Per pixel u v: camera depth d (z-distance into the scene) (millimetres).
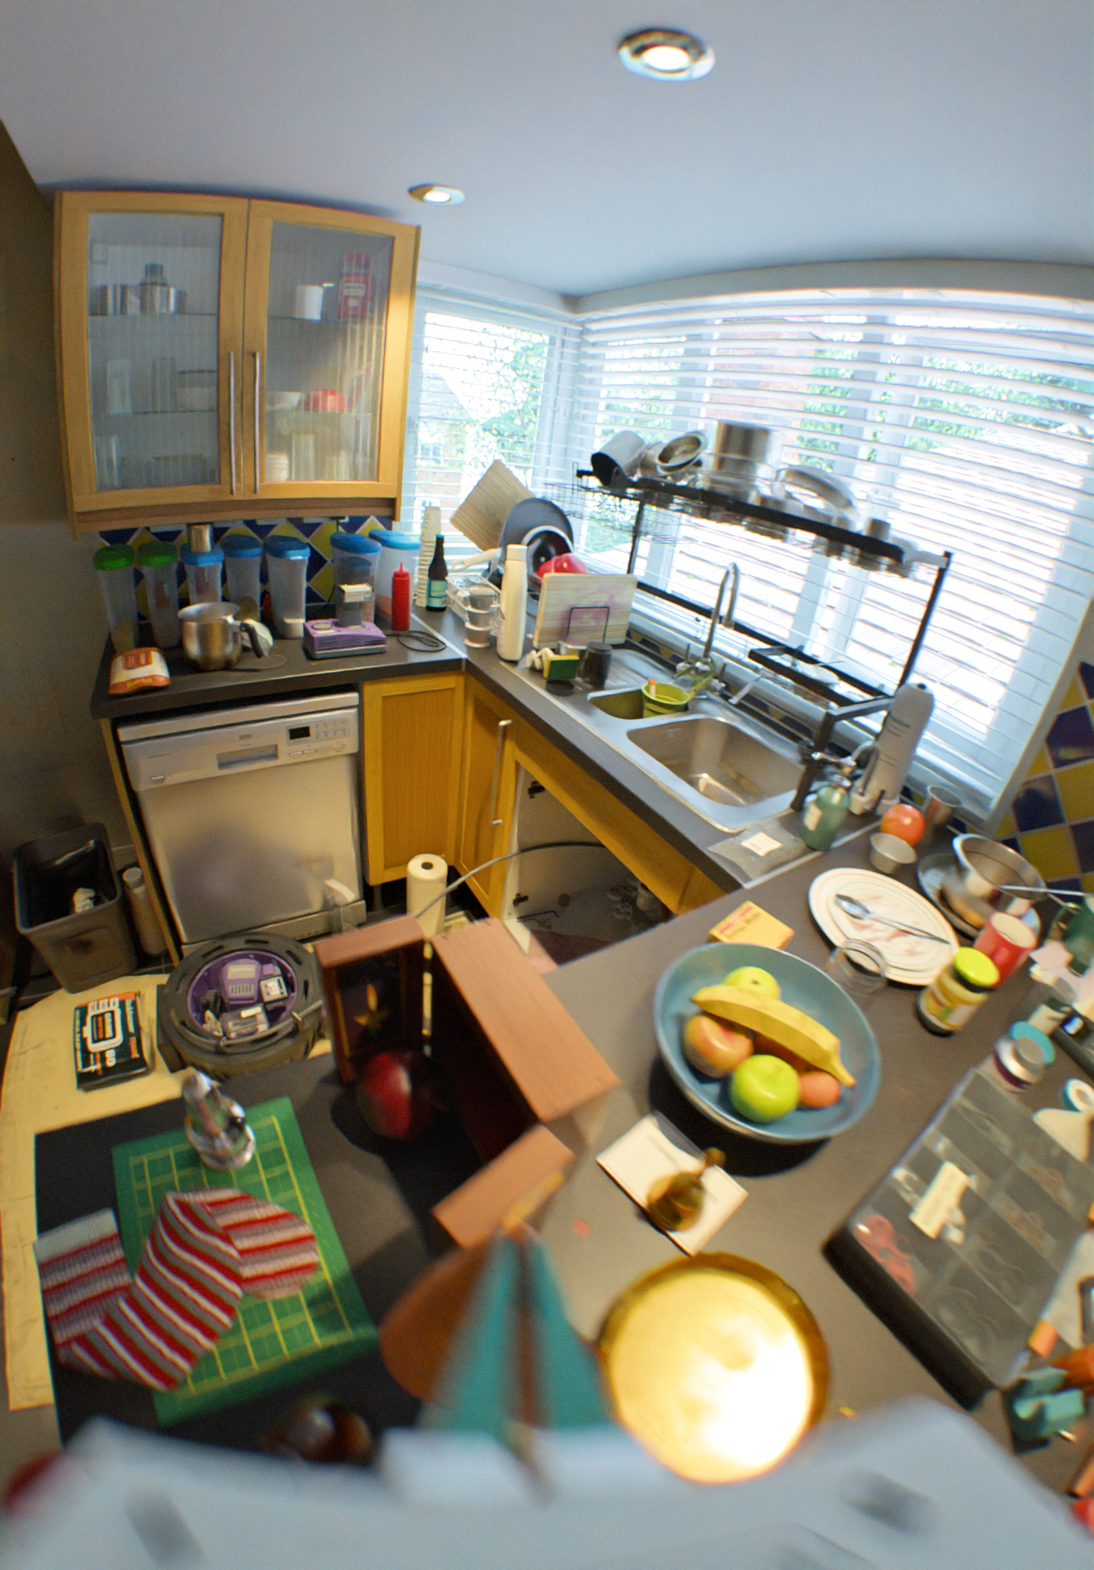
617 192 893
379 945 461
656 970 711
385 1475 260
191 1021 1317
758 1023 551
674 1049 582
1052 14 198
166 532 1518
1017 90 317
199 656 1305
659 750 1402
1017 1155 445
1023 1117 473
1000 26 243
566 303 1730
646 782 1110
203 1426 263
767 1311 375
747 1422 300
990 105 361
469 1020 435
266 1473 150
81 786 1740
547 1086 371
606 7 384
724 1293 390
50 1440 585
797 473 989
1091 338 716
